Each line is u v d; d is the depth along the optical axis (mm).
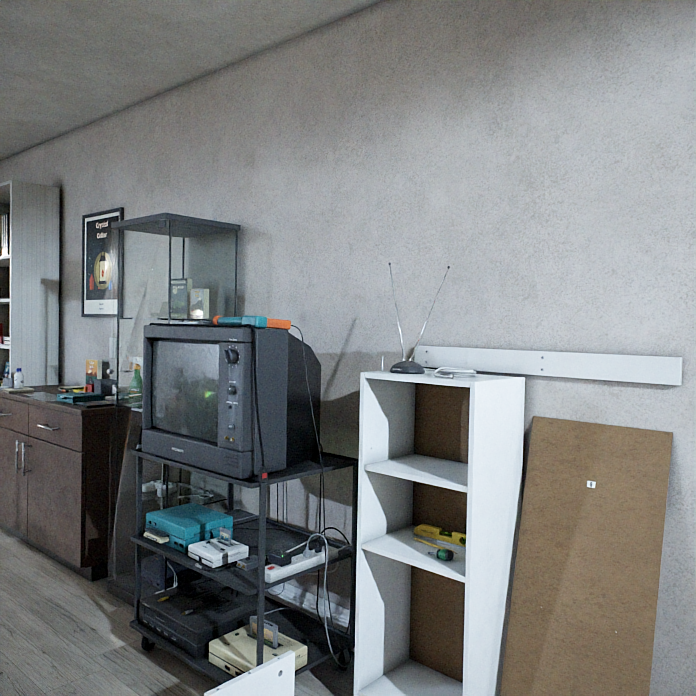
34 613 2603
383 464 1942
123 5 2323
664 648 1642
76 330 3863
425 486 2094
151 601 2284
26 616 2576
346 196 2371
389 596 2053
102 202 3631
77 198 3839
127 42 2629
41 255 3889
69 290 3922
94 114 3554
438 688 1973
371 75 2285
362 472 1932
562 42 1811
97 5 2328
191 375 2066
